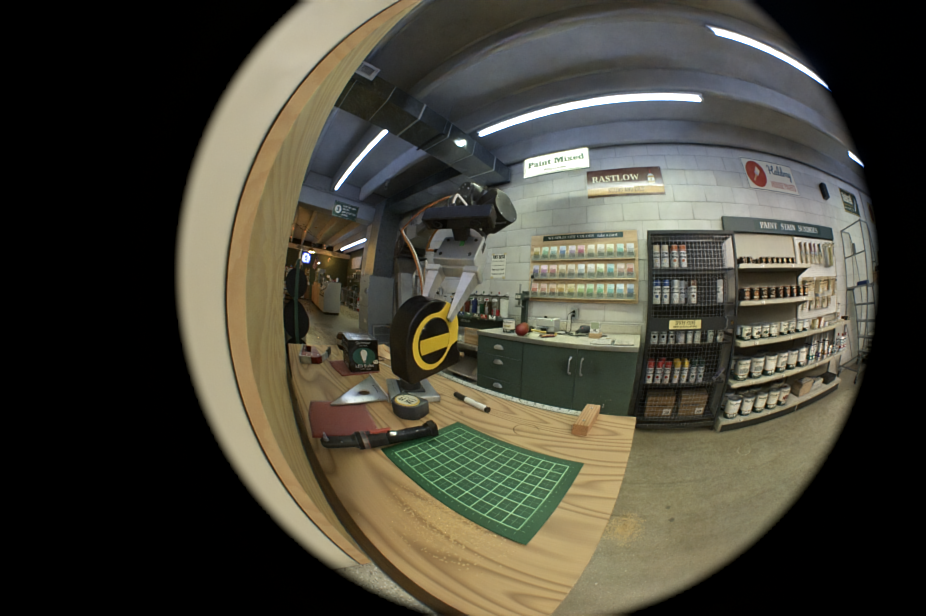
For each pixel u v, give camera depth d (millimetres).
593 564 243
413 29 841
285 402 131
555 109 1784
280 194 103
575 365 1638
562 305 2465
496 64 1495
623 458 296
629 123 2141
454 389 649
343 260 10865
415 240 567
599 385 1524
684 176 1926
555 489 229
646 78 1281
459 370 2283
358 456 203
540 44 1229
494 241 3001
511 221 404
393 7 60
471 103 2072
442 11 723
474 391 657
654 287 1689
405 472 215
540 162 2243
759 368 1000
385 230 3921
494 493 215
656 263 1772
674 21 459
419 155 2683
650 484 791
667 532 303
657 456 1090
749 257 1268
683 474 758
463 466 275
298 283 1238
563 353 1697
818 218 726
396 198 3616
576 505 187
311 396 299
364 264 4265
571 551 92
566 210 2576
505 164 3011
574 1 674
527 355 1837
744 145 1385
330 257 9981
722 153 1649
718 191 1707
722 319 1332
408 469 225
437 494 186
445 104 2033
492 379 1967
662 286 1814
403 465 231
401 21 592
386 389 525
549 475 269
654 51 999
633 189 2214
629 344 1495
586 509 175
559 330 2426
